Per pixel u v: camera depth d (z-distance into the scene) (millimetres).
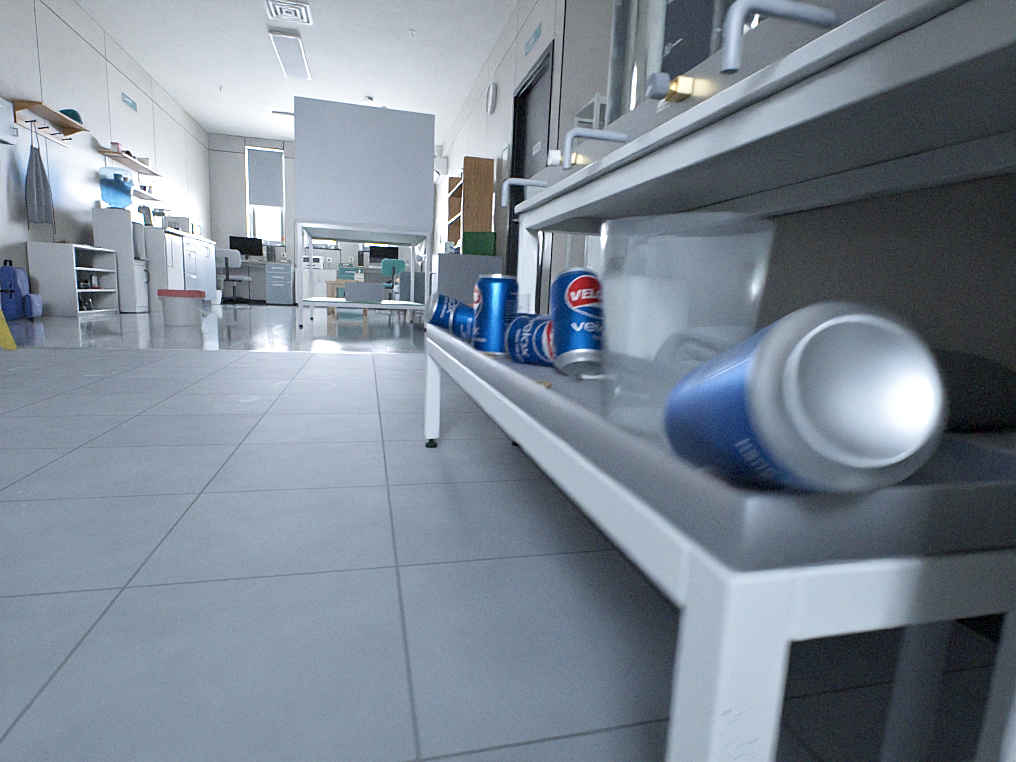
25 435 1182
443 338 946
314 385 1942
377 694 473
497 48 5600
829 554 211
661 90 580
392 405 1665
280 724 436
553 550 758
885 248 723
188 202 8559
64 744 408
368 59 6216
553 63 3924
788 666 535
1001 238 592
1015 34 292
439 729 438
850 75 391
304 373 2200
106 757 398
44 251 4490
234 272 10032
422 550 740
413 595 629
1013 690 290
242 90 7401
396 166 4701
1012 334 581
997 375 506
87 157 5447
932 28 334
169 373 2052
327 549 730
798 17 403
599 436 316
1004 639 294
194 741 416
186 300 4203
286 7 5105
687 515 230
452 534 793
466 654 531
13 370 1963
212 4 5147
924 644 275
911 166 624
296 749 413
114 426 1286
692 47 1074
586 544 781
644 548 265
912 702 281
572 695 482
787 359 175
